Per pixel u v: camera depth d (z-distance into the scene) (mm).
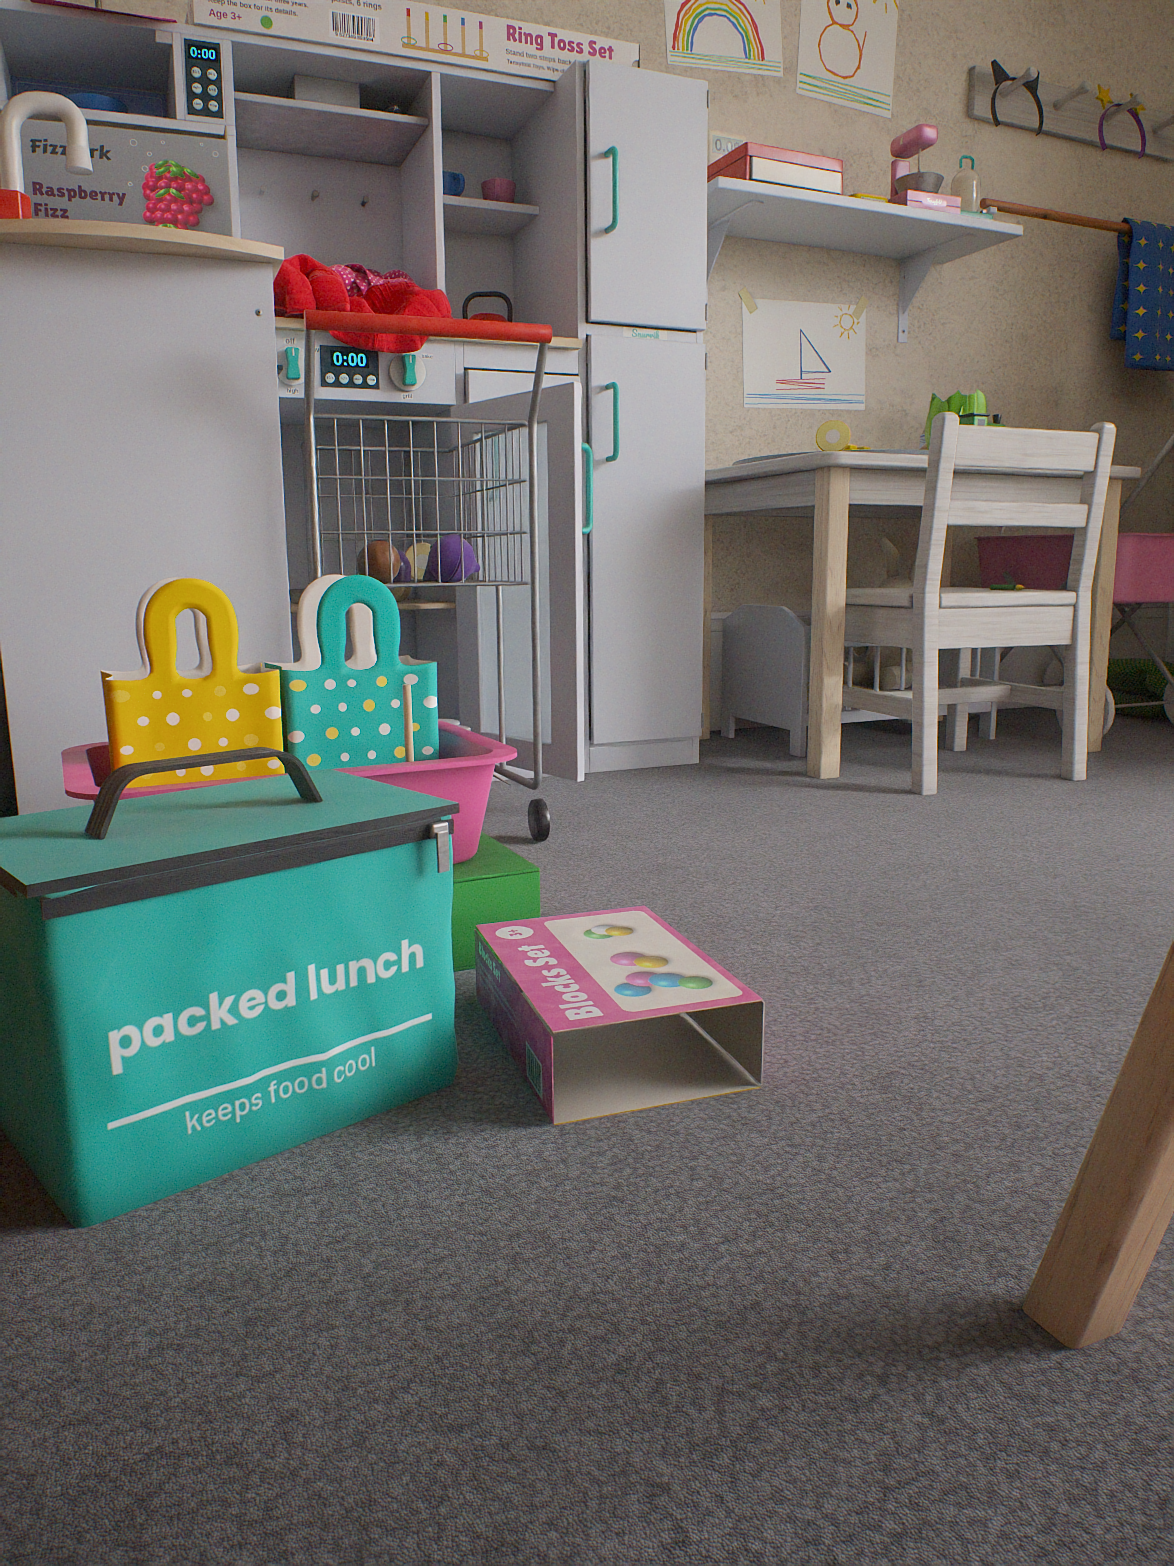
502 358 1462
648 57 1764
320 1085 583
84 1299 457
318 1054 579
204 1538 341
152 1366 418
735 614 1881
